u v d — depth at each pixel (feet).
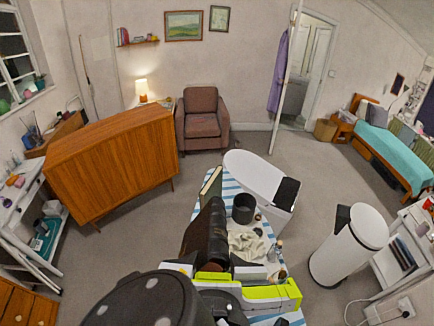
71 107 5.249
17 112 2.509
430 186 6.635
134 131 3.706
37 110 3.304
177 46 6.080
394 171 7.357
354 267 3.210
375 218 3.051
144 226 4.930
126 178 4.193
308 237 5.298
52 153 2.721
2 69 1.966
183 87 7.420
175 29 5.526
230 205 2.287
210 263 0.722
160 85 7.041
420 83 8.826
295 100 10.734
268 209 4.243
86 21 3.951
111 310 0.170
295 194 4.374
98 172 3.474
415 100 9.767
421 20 4.049
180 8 4.993
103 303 0.186
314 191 6.860
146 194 5.819
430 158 8.292
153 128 4.052
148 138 4.099
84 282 3.309
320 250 4.137
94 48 4.838
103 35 4.652
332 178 7.638
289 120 11.785
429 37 4.925
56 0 2.761
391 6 4.526
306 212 6.033
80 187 3.241
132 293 0.201
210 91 7.072
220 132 6.878
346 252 3.147
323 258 3.877
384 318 2.853
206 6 5.181
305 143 9.657
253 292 0.526
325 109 9.913
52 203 3.748
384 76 8.649
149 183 4.879
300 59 11.609
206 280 0.473
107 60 5.429
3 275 1.842
